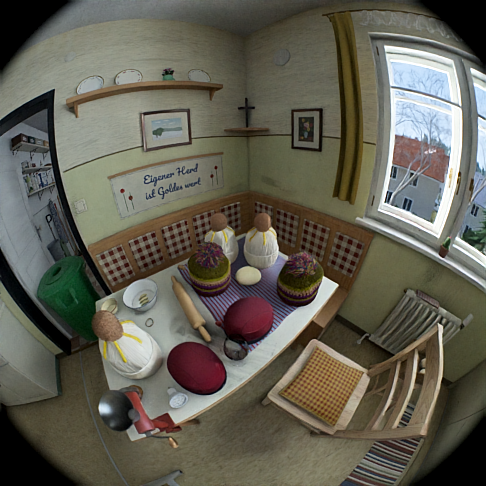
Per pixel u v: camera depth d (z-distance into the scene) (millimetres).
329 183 1012
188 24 501
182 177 1171
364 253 939
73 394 500
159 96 776
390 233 760
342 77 555
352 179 830
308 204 1211
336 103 715
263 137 1265
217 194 1447
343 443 411
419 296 609
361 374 549
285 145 1147
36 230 927
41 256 950
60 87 271
